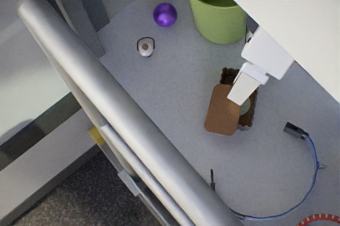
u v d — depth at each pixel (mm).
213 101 947
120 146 1204
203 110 978
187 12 1041
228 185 934
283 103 972
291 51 344
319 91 974
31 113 1562
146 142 685
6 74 1338
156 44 1025
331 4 269
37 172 1896
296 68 990
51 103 1596
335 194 916
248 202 922
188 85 995
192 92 990
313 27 299
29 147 1680
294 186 925
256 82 606
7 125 1524
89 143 2011
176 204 1155
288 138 951
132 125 693
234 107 941
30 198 2015
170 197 1160
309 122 957
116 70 1014
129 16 1047
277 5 317
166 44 1023
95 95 715
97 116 1161
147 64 1014
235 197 927
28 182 1909
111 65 1018
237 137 958
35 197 2040
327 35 292
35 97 1511
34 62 1380
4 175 1744
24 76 1397
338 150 939
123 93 714
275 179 931
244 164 943
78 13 869
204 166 947
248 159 945
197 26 1002
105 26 1044
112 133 1214
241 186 932
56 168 1981
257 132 959
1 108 1438
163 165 675
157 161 678
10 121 1518
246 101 978
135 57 1020
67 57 731
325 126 953
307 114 962
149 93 996
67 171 2058
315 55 320
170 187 673
